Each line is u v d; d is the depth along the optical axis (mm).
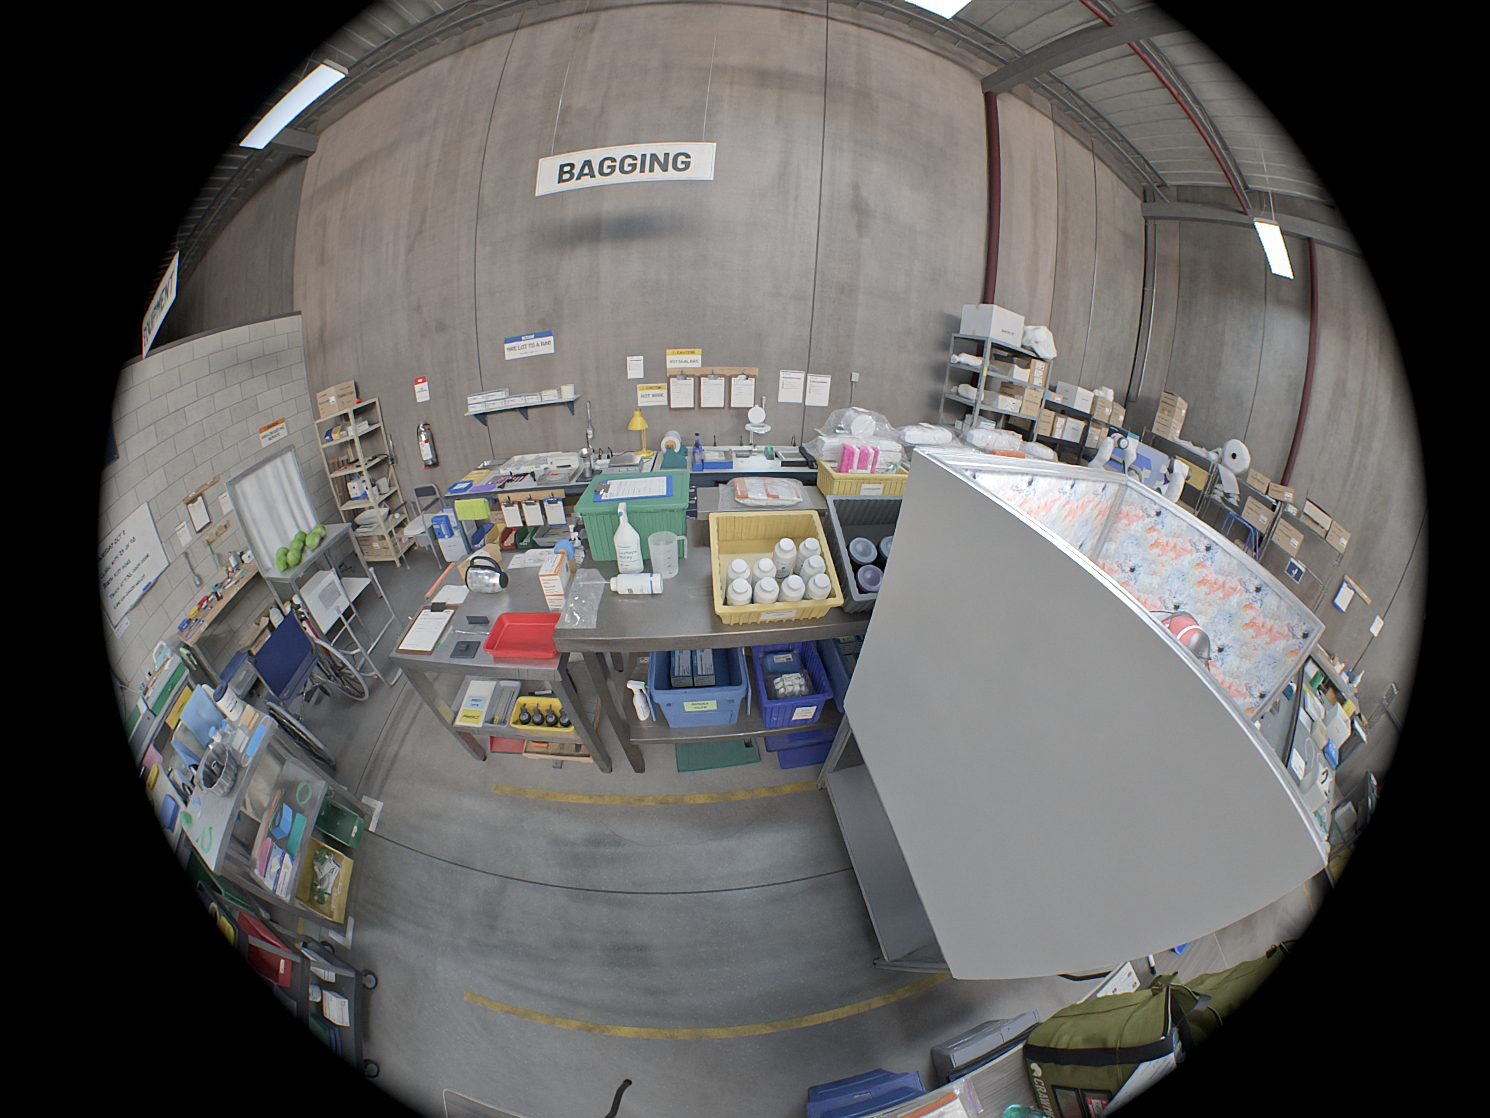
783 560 1183
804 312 2853
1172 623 563
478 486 2439
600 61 1121
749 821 1453
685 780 1620
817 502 1644
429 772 1278
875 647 1009
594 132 1615
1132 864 192
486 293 2191
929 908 597
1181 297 2159
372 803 946
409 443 2647
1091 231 2373
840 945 914
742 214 2310
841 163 2101
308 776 627
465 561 1469
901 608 870
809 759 1755
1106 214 2191
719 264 2528
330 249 1165
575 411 2959
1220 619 583
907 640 842
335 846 591
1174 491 1447
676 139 1818
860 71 1468
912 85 1536
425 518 2875
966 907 477
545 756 1542
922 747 753
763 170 2097
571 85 1227
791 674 1529
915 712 795
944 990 638
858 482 1590
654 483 1502
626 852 1242
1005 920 362
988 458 798
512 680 1543
